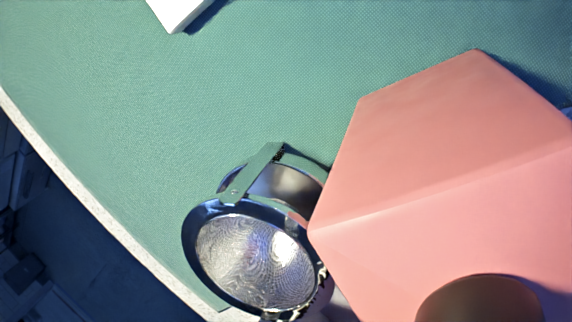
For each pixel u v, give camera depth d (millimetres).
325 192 105
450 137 91
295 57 198
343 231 87
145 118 258
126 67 242
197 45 215
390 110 143
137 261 2013
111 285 2326
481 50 162
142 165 283
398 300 86
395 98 154
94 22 233
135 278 2129
